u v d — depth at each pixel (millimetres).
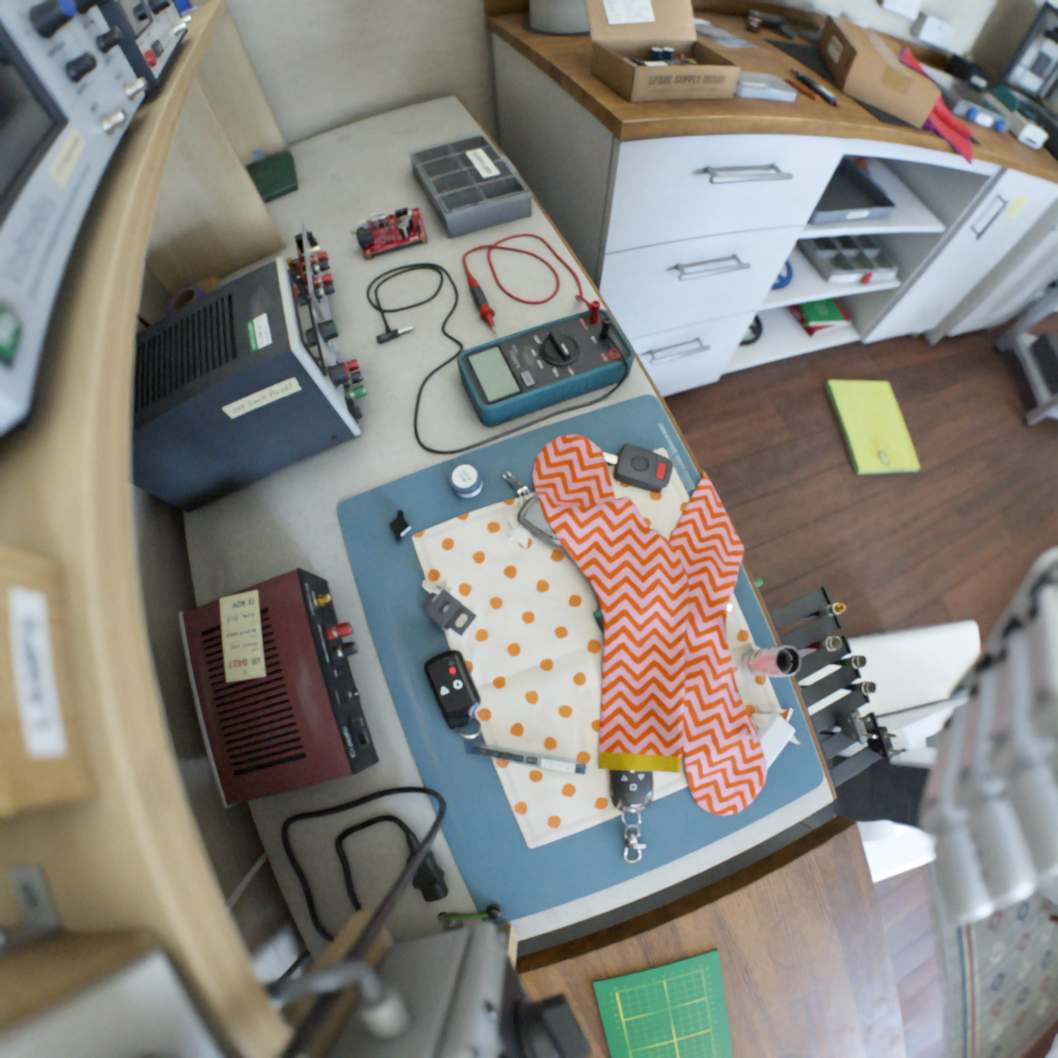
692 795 414
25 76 65
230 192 465
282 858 405
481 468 495
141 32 139
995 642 127
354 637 458
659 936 384
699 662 429
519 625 456
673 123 446
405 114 683
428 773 425
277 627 390
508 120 741
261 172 637
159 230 458
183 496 450
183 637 387
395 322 547
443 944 181
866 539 1234
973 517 1246
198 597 470
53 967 53
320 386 400
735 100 458
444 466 497
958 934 918
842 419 1302
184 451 389
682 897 424
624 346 490
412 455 503
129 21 122
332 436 481
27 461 115
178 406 336
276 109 602
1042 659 85
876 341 1406
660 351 1008
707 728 412
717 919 386
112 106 134
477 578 467
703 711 415
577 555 456
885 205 771
